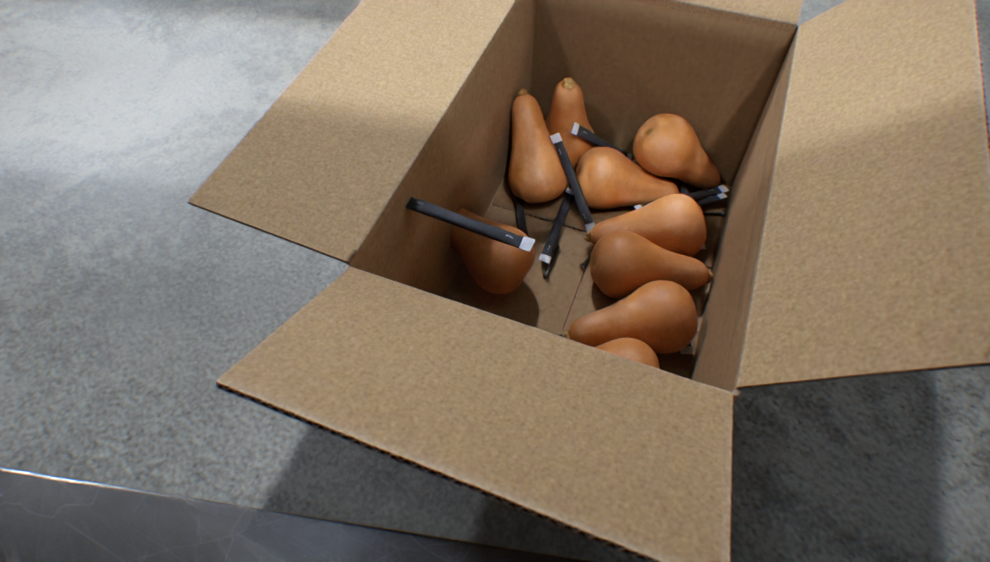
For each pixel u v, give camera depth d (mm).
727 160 724
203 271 695
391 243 489
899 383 603
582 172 695
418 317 390
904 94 426
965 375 607
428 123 509
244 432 586
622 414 341
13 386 618
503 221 724
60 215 746
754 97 652
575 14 657
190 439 583
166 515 350
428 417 319
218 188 460
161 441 583
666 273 624
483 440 311
